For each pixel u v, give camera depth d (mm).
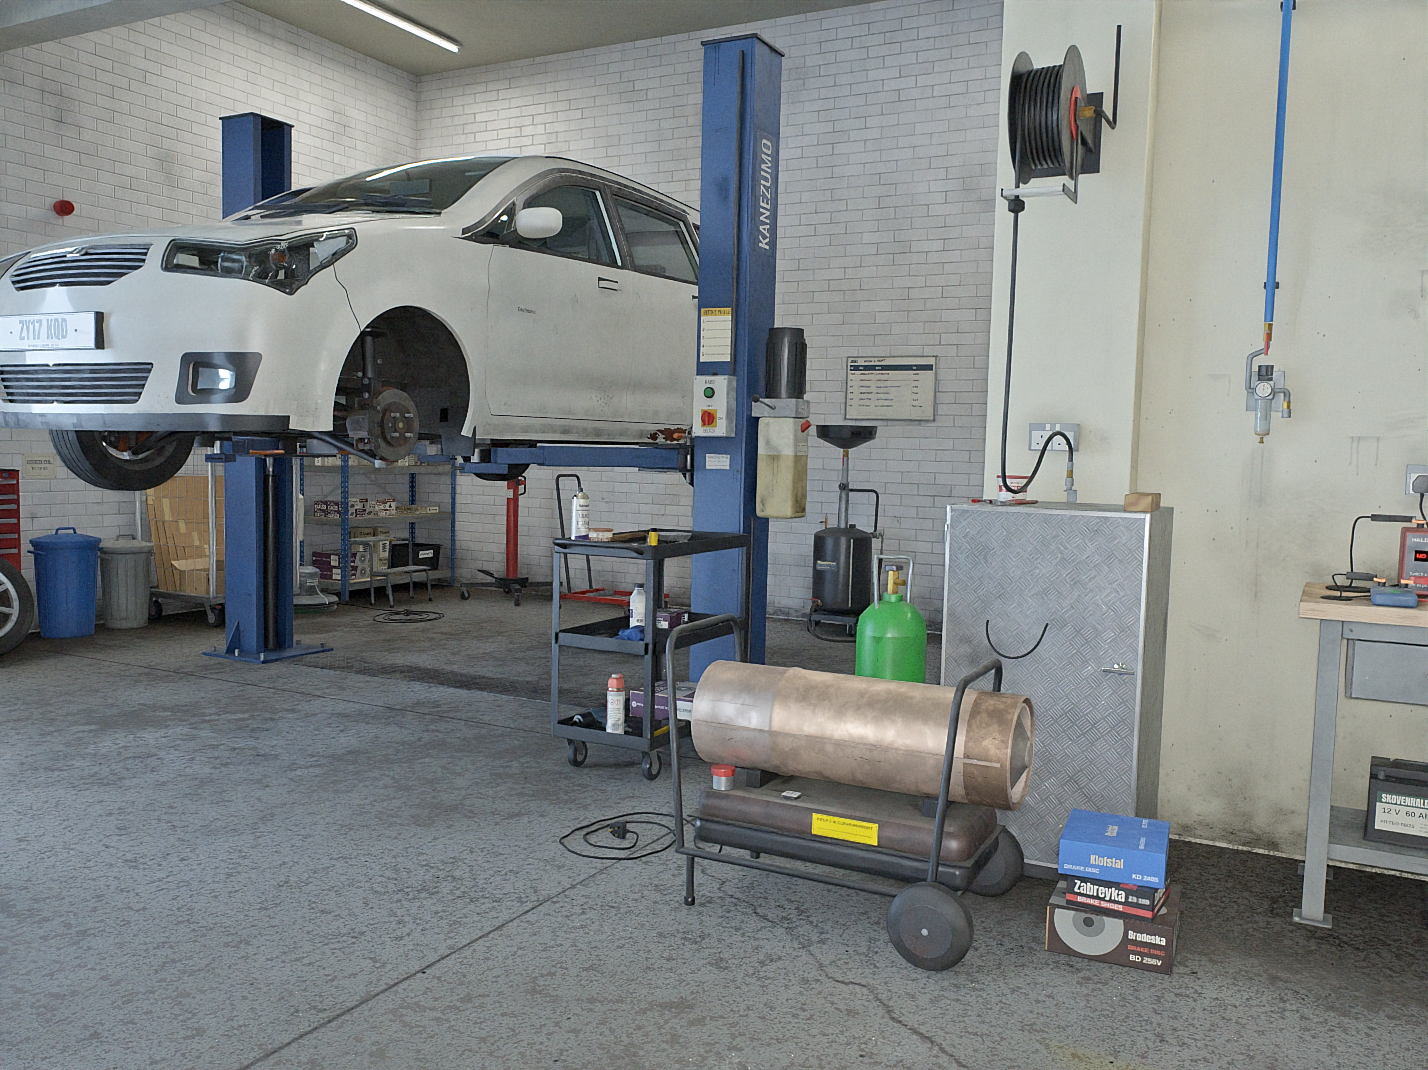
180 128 7694
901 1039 2426
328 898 3092
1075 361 3666
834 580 7553
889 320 7819
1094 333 3634
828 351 8035
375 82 9180
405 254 4166
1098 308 3625
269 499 6503
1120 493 3625
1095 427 3649
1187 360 3639
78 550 6817
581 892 3174
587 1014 2500
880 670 3321
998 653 3262
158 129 7554
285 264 3876
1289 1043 2448
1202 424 3630
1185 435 3654
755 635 5134
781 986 2651
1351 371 3433
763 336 5032
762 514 4969
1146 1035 2467
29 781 4052
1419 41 3309
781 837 3024
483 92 9269
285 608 6559
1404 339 3367
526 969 2705
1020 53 3370
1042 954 2853
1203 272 3604
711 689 3153
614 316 5318
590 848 3519
